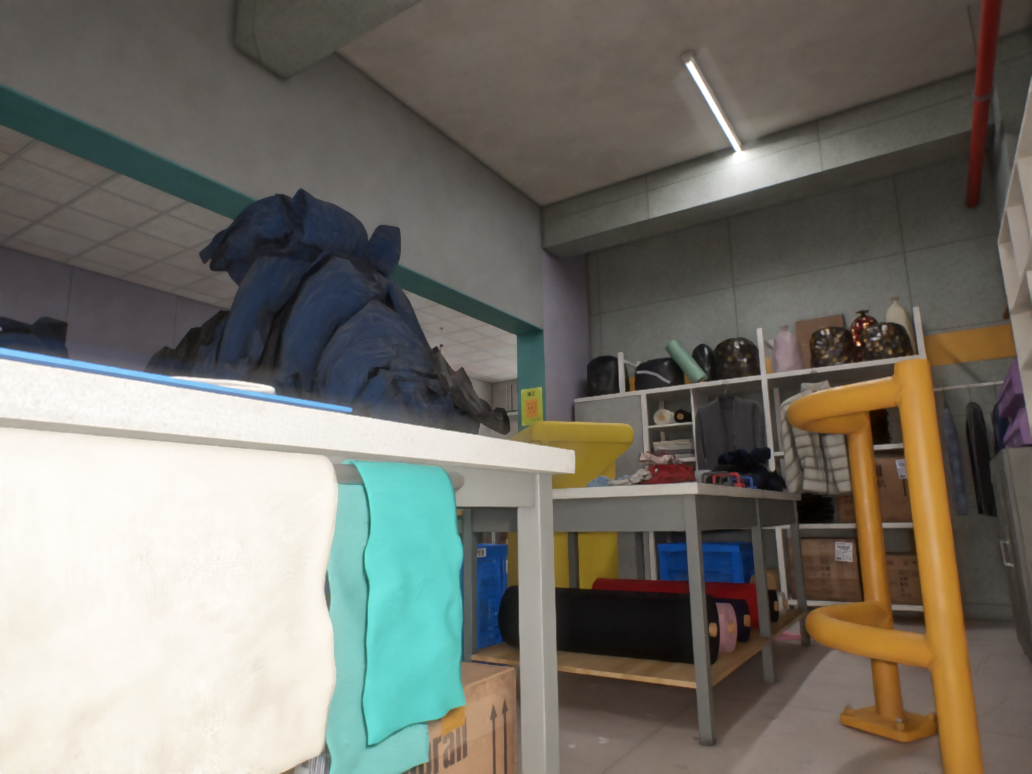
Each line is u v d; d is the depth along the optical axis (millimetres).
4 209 6034
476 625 2540
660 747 1972
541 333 5276
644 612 2322
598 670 2207
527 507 959
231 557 412
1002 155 3684
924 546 1551
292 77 3348
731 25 3495
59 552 337
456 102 4099
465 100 4081
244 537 420
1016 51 3573
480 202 4711
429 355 957
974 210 4482
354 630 551
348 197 3585
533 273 5249
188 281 7915
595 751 1949
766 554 4877
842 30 3546
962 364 4384
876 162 4181
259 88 3162
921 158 4143
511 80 3902
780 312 5092
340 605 536
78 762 334
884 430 4265
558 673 2926
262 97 3171
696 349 5246
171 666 372
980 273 4407
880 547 2188
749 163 4557
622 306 5861
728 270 5373
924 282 4581
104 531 354
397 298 1057
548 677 914
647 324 5699
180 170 2786
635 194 5019
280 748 426
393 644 516
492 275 4729
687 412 5001
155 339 8053
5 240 6680
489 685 905
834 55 3739
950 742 1465
